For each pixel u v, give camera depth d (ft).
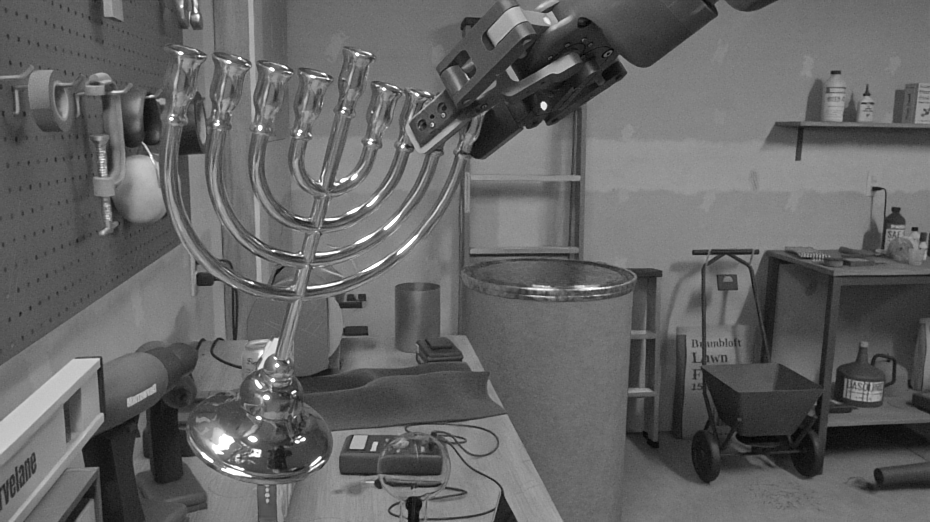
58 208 2.979
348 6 10.179
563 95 1.491
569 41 1.328
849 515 9.324
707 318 11.624
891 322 12.054
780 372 10.690
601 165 11.003
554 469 7.917
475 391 4.542
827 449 11.254
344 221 1.525
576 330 7.689
